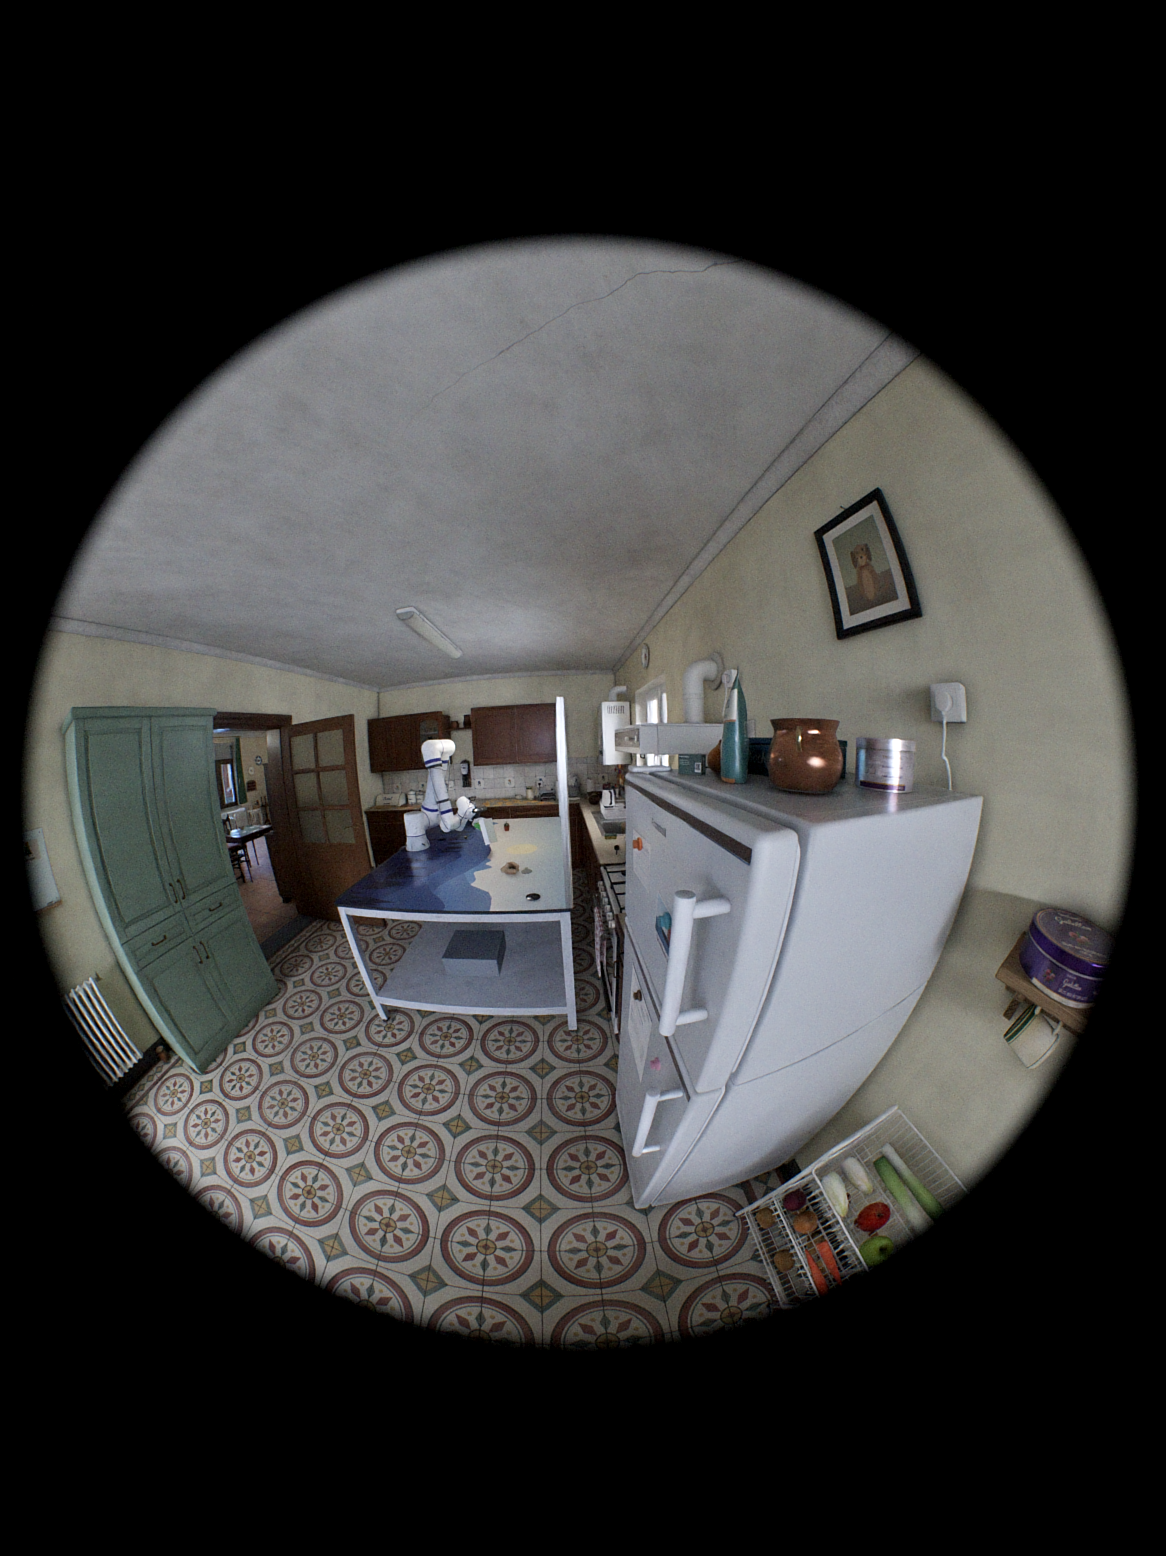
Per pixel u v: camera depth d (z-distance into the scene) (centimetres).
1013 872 20.2
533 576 163.3
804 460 49.0
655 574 161.9
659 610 213.9
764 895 25.2
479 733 403.4
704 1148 36.0
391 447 50.2
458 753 438.4
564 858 138.0
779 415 36.8
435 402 37.7
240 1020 93.7
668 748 125.7
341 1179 39.7
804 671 85.9
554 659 365.9
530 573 159.3
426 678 399.0
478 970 176.3
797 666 88.9
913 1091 25.2
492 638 272.1
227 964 101.4
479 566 144.4
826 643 72.9
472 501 89.9
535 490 88.4
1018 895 18.1
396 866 190.9
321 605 140.2
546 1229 41.0
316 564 98.9
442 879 173.6
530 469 75.9
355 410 29.8
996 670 22.0
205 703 126.5
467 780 442.4
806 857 25.5
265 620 127.4
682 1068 37.5
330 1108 74.5
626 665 359.7
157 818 68.9
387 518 86.6
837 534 52.8
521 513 102.8
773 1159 46.5
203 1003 70.8
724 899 29.7
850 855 25.5
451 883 168.5
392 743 396.5
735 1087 31.2
